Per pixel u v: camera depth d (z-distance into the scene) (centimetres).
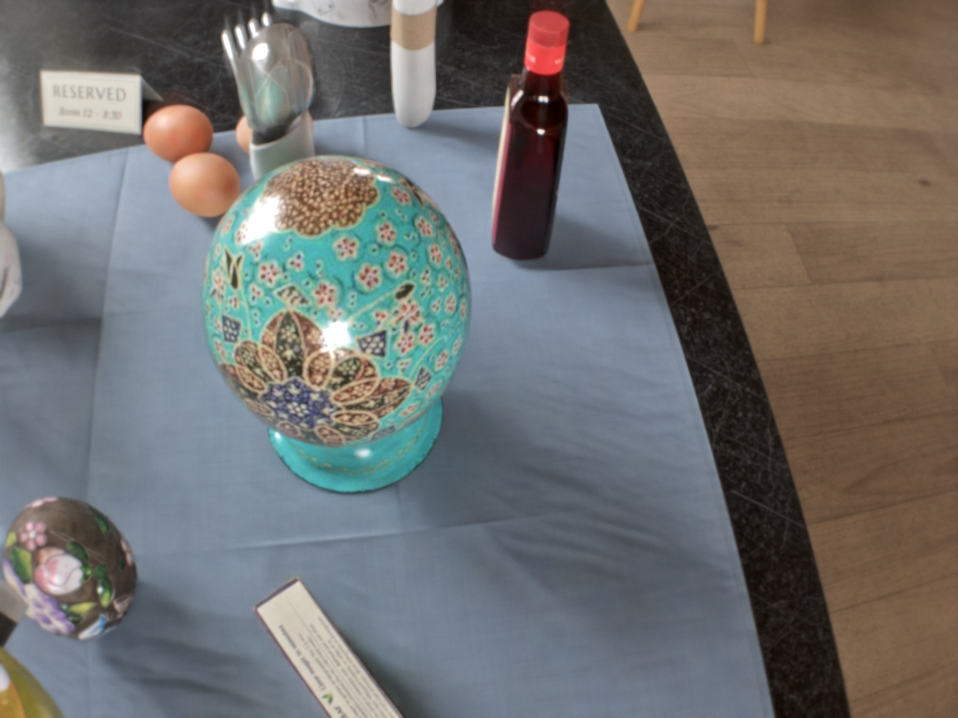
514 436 45.5
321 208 29.1
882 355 140.2
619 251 52.4
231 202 50.3
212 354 33.1
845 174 164.1
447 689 38.4
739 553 42.7
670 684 38.9
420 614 40.3
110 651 37.8
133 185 53.4
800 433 131.0
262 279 29.1
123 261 50.0
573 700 38.4
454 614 40.4
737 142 165.4
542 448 45.2
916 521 123.7
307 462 43.4
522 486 44.0
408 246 30.2
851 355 139.7
